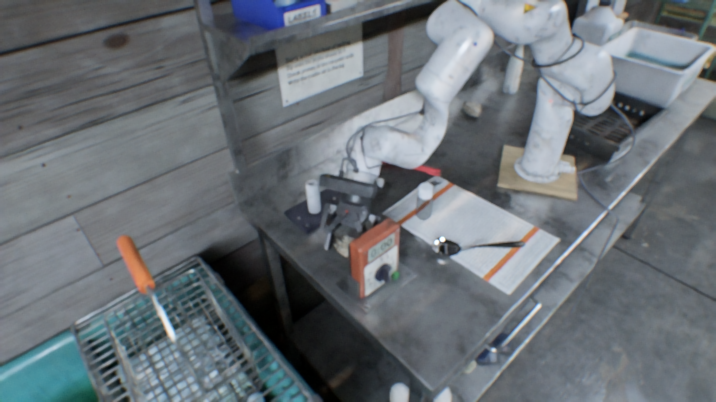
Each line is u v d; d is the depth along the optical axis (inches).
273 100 46.50
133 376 30.76
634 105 55.73
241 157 41.35
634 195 80.97
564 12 31.16
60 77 31.98
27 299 38.10
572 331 69.37
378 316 33.42
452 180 46.91
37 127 32.47
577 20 65.25
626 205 78.76
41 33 29.89
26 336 39.63
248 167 43.30
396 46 55.03
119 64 34.40
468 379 53.59
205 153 43.83
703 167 103.83
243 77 42.70
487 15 32.96
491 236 39.83
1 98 30.04
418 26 56.69
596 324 70.23
